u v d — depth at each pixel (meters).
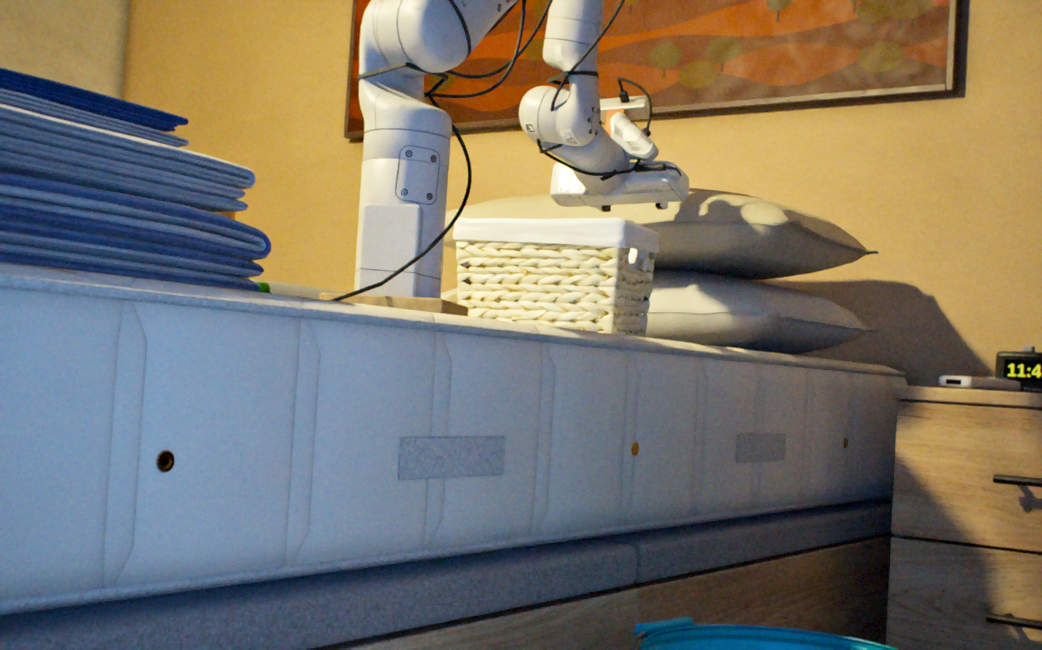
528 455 1.216
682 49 2.474
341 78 3.038
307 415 0.971
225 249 1.034
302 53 3.120
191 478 0.879
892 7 2.236
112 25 3.490
